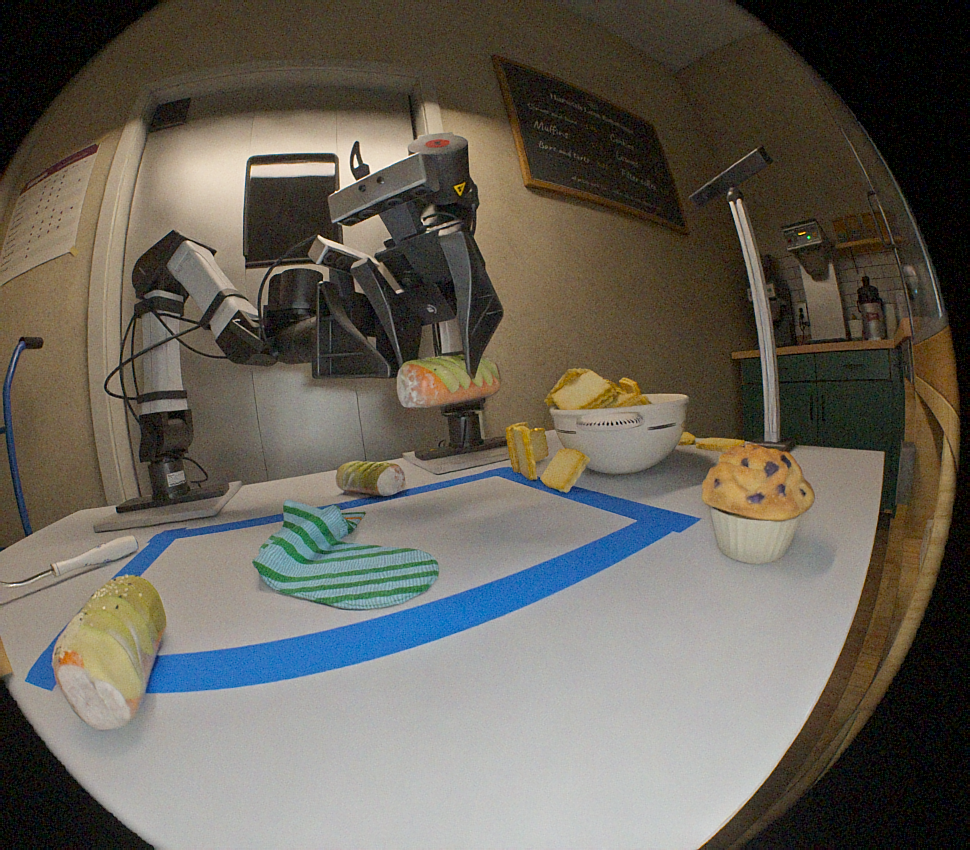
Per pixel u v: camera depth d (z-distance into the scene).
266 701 0.117
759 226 1.618
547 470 0.421
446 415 0.668
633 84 1.373
